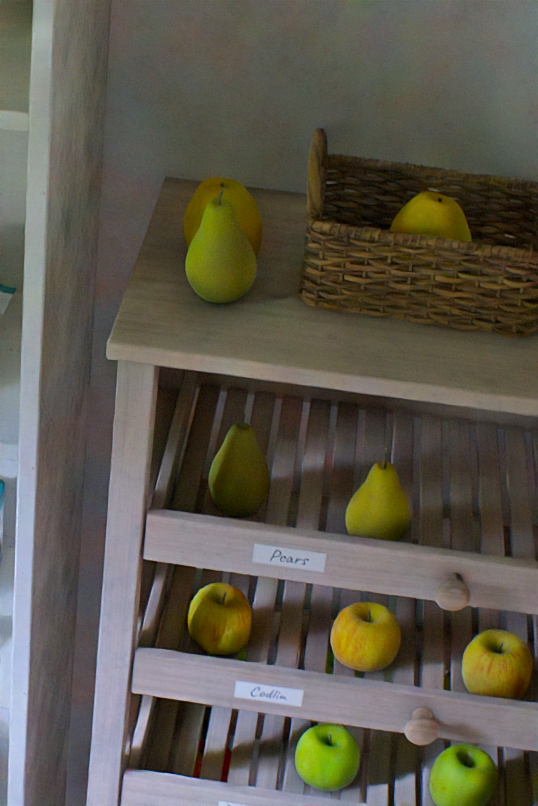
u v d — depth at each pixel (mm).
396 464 1757
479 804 1766
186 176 1807
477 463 1772
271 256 1646
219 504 1660
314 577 1583
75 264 1713
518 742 1635
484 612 1819
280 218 1725
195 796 1763
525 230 1640
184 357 1475
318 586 1855
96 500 2053
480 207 1638
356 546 1554
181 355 1475
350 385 1454
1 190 1852
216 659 1671
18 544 1694
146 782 1766
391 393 1450
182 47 1732
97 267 1888
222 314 1537
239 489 1639
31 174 1479
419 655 2023
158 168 1809
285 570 1585
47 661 1920
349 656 1716
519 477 1742
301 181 1781
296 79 1723
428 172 1631
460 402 1440
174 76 1751
